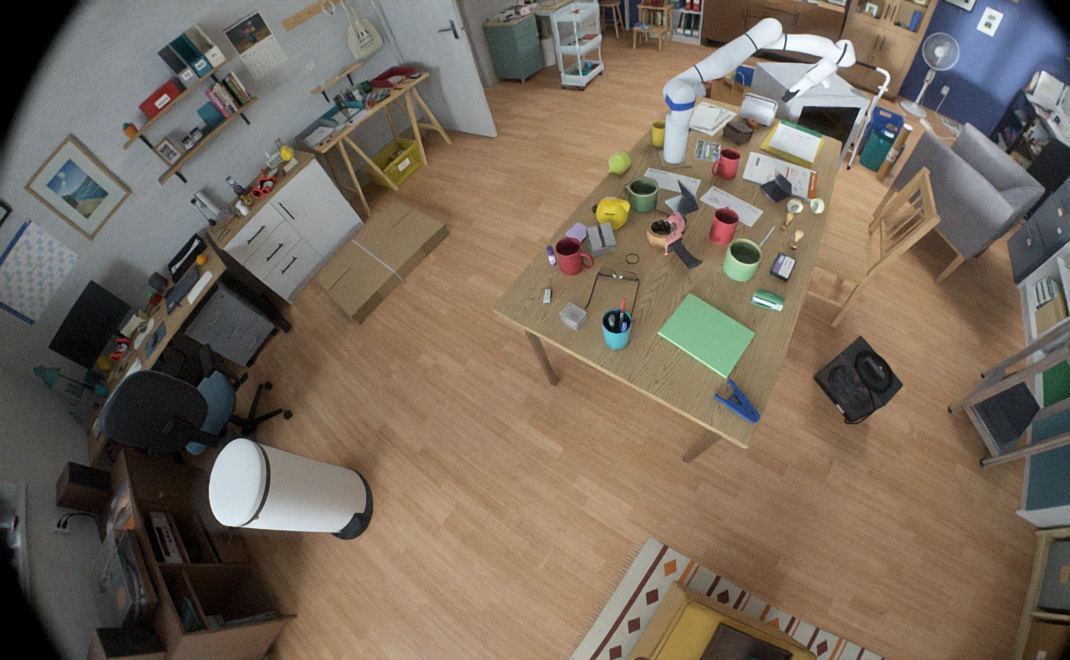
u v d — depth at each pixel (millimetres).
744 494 1394
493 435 1694
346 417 1854
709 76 1038
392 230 2377
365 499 1595
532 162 2648
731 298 1015
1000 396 1084
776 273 1014
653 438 1577
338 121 2218
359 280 2196
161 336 1474
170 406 1149
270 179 1900
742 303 1002
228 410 1483
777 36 895
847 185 2129
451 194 2615
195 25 1176
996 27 1451
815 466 1384
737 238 1013
